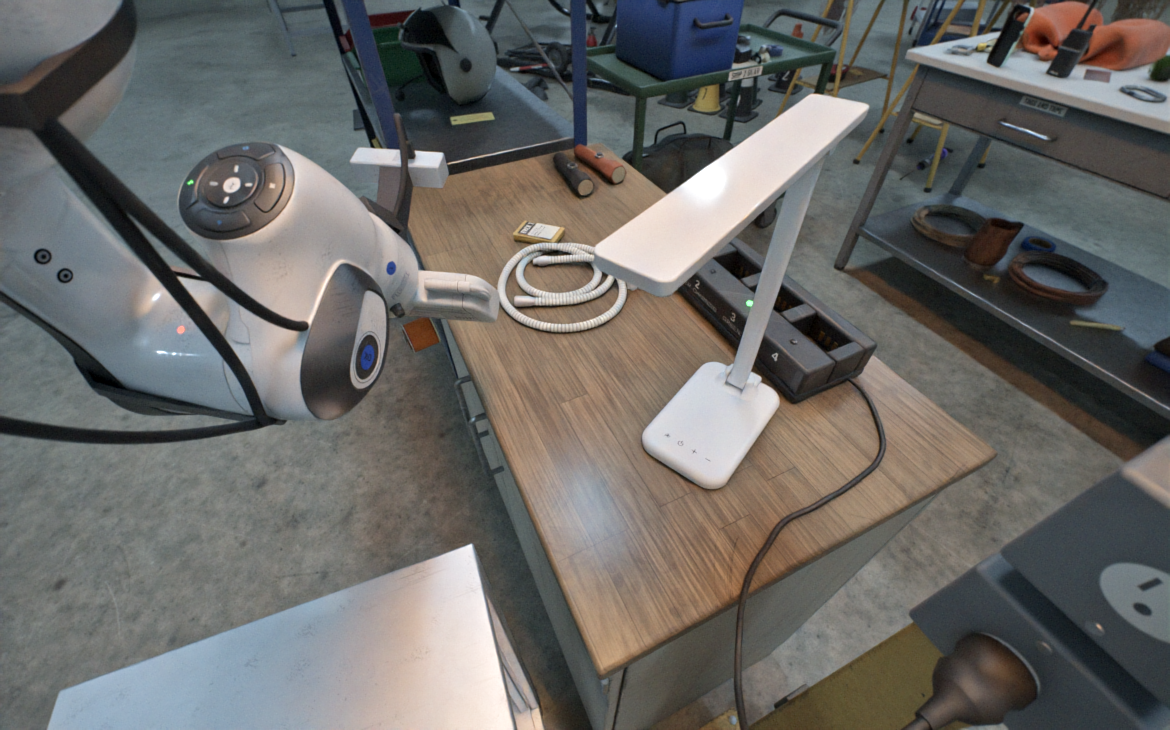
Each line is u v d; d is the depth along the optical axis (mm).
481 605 485
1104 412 1726
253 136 3769
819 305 664
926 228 2096
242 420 334
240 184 279
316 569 1411
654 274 238
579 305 775
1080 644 235
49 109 148
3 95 137
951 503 1501
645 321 744
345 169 3306
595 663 429
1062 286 1847
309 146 3602
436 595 493
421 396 1864
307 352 301
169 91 4625
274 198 276
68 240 256
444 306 478
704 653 688
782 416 611
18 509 1572
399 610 484
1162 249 2405
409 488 1588
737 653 420
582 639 453
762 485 545
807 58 1974
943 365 1903
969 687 249
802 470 557
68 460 1701
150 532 1505
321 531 1492
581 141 1268
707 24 1723
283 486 1606
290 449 1708
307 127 3872
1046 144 1494
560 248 864
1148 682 206
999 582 256
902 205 2771
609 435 598
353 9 902
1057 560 223
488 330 739
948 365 1903
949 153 3229
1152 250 2401
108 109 178
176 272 356
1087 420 1704
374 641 465
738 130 3596
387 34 1666
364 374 343
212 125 3960
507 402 639
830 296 2219
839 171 3089
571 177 1032
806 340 617
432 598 491
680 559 490
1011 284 1863
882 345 1990
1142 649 204
